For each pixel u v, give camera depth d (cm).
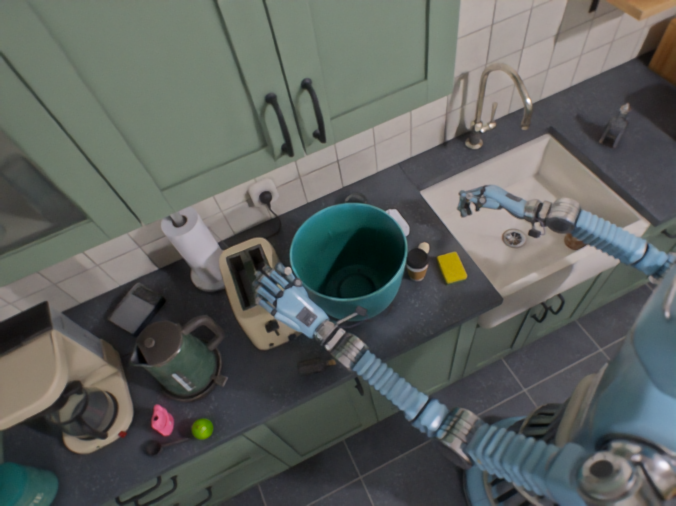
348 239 139.6
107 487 119.8
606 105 166.9
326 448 194.0
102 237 90.7
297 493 196.2
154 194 88.1
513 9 134.7
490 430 89.3
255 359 133.1
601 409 75.9
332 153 147.9
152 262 150.6
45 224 94.7
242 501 197.4
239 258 131.3
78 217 94.5
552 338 216.8
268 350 134.0
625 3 125.8
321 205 159.7
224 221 150.4
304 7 73.0
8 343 105.9
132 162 80.9
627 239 112.9
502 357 204.6
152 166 84.2
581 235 115.4
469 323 148.9
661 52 166.6
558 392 203.9
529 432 129.4
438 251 144.0
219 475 158.7
